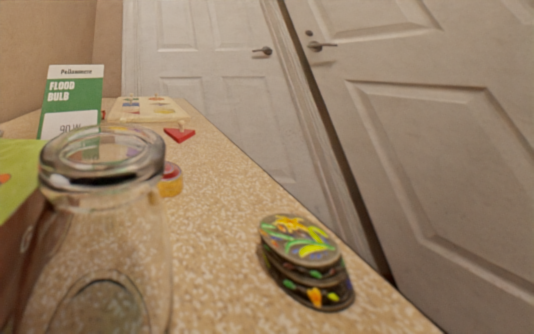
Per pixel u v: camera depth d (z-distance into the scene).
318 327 0.083
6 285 0.081
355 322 0.085
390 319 0.086
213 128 0.348
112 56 1.131
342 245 0.121
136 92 1.026
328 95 0.848
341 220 0.799
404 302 0.092
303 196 0.871
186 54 1.183
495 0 0.496
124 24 1.192
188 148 0.265
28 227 0.097
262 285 0.099
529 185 0.447
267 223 0.120
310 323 0.085
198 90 1.097
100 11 1.266
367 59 0.730
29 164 0.129
